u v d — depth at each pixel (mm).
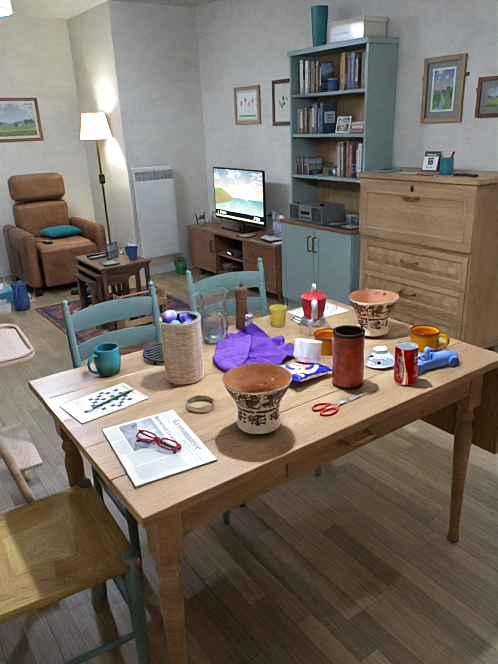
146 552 2132
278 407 1438
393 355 1810
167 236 5914
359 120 4163
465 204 3135
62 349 4106
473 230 3149
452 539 2112
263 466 1329
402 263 3624
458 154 3600
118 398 1667
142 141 5585
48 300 5282
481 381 1890
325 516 2279
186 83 5690
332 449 1533
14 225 6145
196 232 5691
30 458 2190
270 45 4792
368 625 1792
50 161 6184
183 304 4987
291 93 4305
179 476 1295
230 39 5214
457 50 3448
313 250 4354
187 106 5760
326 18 4030
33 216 5777
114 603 1915
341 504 2345
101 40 5359
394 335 2060
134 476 1292
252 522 2263
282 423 1499
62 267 5403
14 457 2202
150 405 1626
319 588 1937
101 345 1851
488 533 2157
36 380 1820
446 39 3490
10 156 5945
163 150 5736
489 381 1932
